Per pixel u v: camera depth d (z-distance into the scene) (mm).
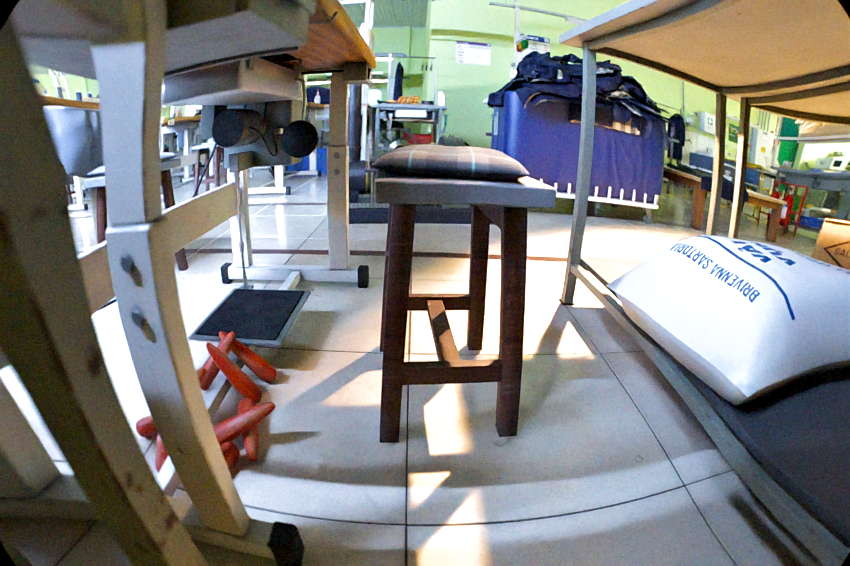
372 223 2209
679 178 2960
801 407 493
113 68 217
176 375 313
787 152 7035
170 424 333
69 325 143
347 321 1143
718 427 504
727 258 611
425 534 517
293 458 643
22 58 115
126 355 849
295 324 1107
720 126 1090
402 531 520
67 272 142
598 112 2325
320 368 916
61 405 144
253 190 2998
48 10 113
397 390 679
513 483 618
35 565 368
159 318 291
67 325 142
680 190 5875
